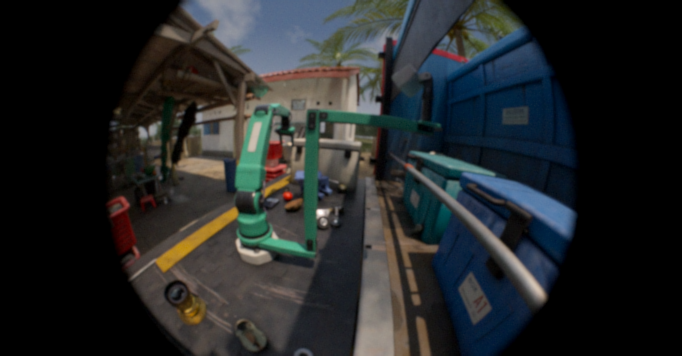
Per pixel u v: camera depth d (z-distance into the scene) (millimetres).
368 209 1010
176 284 189
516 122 477
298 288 396
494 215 248
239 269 410
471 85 875
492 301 157
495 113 655
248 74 1572
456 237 383
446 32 260
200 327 159
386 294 391
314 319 299
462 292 269
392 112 1474
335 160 1212
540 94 254
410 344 216
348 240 666
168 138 1586
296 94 5047
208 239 498
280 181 1346
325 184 1140
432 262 496
